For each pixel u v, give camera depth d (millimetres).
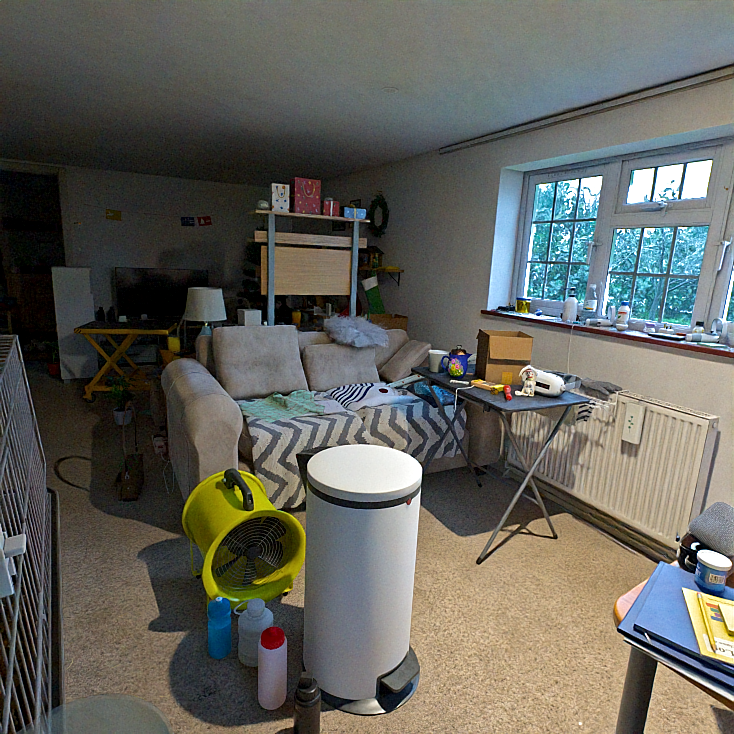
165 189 5509
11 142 4012
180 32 1828
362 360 3269
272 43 1885
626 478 2264
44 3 1656
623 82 2107
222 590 1715
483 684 1543
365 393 2882
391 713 1429
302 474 1599
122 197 5328
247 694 1468
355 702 1441
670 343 2132
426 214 3699
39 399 4137
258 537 1815
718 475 2023
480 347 2466
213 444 2152
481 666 1612
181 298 5629
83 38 1922
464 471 3113
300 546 1820
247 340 2872
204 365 2900
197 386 2322
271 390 2828
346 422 2556
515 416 2861
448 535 2375
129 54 2060
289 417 2540
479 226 3194
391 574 1384
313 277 3318
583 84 2152
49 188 7256
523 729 1400
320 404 2710
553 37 1725
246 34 1818
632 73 2007
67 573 1969
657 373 2221
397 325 3906
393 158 3920
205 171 5011
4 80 2471
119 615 1758
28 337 6805
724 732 1420
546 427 2661
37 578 539
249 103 2657
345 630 1399
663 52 1802
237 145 3718
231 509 1776
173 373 2655
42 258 7104
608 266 2629
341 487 1321
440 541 2321
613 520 2424
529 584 2038
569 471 2553
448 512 2593
